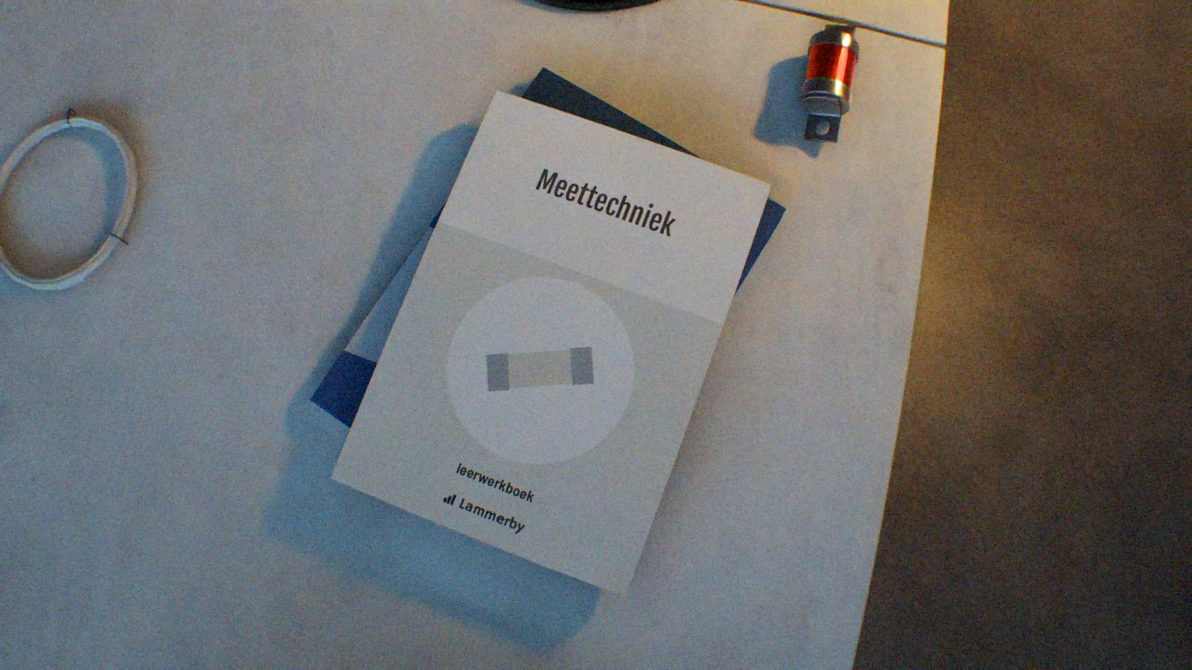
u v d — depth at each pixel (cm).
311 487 65.4
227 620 63.2
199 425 66.5
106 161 71.5
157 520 64.9
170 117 72.2
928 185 69.8
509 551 60.7
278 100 72.3
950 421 140.3
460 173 66.7
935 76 71.9
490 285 64.8
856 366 66.8
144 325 68.3
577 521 61.1
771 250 68.8
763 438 65.7
